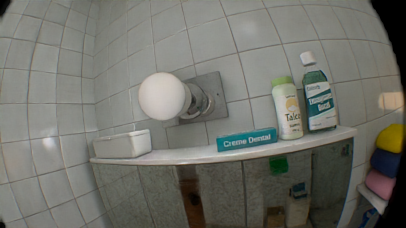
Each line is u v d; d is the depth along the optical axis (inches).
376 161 6.63
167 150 19.32
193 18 18.10
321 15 10.92
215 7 16.76
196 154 14.16
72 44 21.78
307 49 12.76
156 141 21.28
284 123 11.56
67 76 21.21
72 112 22.01
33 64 13.80
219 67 17.26
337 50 10.82
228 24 16.42
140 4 21.86
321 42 11.75
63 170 18.07
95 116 27.22
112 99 24.78
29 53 12.55
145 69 21.51
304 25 12.40
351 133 7.31
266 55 14.96
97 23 27.59
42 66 15.71
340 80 11.18
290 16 12.99
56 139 18.07
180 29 18.95
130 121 23.13
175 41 19.35
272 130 11.93
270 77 15.01
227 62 16.84
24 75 12.26
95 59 27.19
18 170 9.83
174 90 11.00
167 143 20.57
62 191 16.61
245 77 16.15
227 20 16.41
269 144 11.83
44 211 11.82
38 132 14.88
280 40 14.11
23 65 11.76
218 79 17.05
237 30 15.99
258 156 10.87
